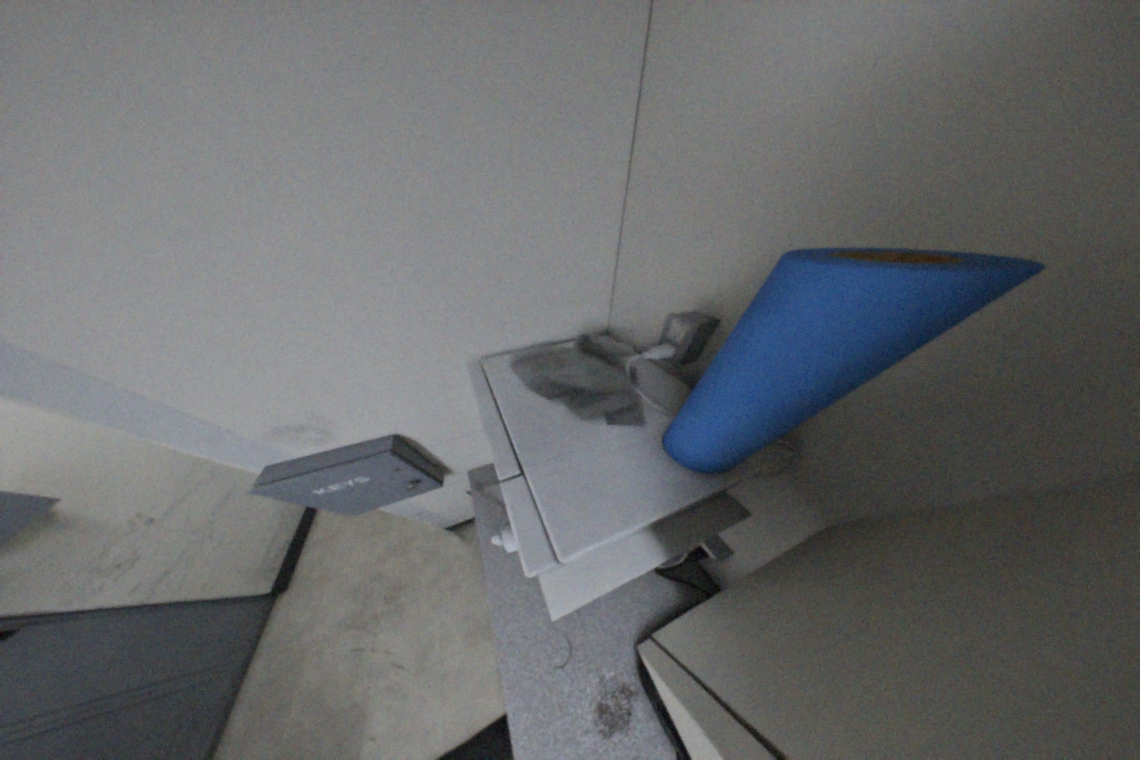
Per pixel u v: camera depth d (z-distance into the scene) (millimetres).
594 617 623
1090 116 128
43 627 710
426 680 1033
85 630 766
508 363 491
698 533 428
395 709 974
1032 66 135
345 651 1110
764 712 110
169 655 893
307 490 606
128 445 987
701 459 251
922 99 165
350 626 1179
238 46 220
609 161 384
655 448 303
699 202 322
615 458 292
